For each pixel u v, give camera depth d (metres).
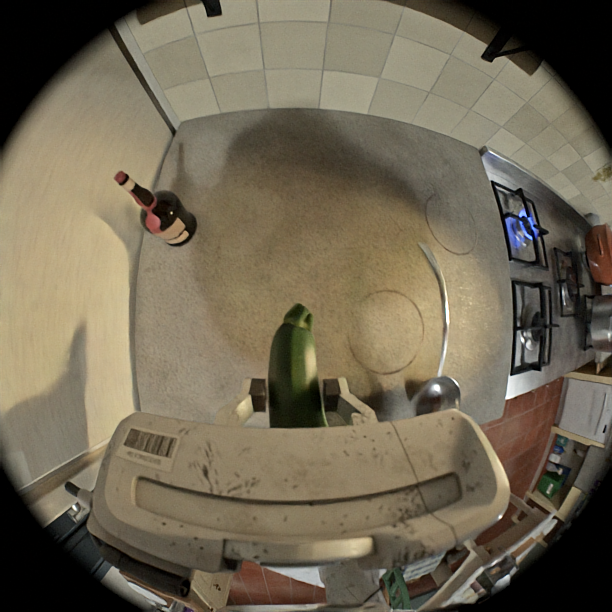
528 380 0.358
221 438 0.089
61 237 0.146
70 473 0.113
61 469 0.104
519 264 0.374
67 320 0.167
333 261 0.312
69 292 0.170
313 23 0.135
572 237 0.402
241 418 0.123
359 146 0.328
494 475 0.055
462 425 0.089
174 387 0.293
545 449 1.209
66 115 0.080
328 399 0.133
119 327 0.275
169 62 0.164
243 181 0.315
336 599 0.153
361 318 0.309
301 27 0.143
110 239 0.240
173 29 0.099
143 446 0.075
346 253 0.313
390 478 0.071
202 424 0.095
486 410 0.308
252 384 0.137
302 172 0.319
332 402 0.134
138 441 0.076
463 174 0.335
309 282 0.309
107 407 0.223
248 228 0.311
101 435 0.195
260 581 1.029
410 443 0.086
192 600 0.287
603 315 0.280
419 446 0.084
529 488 1.163
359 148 0.327
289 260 0.310
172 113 0.296
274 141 0.323
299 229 0.313
